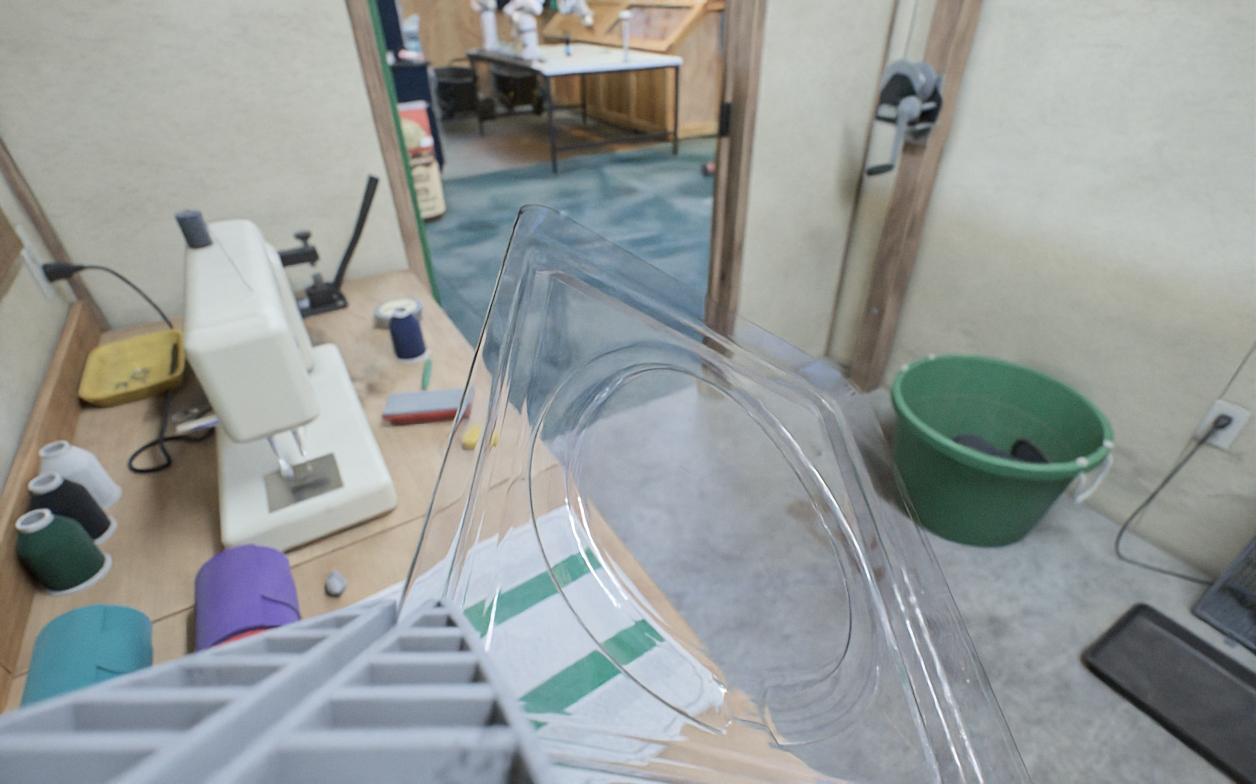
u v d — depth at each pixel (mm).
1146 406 1620
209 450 853
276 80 1141
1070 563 1659
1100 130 1519
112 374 1019
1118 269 1578
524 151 5837
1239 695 1347
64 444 729
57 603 642
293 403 622
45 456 708
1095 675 1392
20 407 797
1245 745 1259
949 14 1656
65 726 80
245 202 1208
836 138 1996
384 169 1315
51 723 78
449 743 68
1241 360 1423
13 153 1003
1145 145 1453
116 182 1089
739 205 1911
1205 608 1507
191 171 1139
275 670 92
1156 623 1491
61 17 959
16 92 972
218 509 756
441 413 884
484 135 6479
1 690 550
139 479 804
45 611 634
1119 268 1576
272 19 1096
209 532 724
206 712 80
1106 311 1632
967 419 1960
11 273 909
